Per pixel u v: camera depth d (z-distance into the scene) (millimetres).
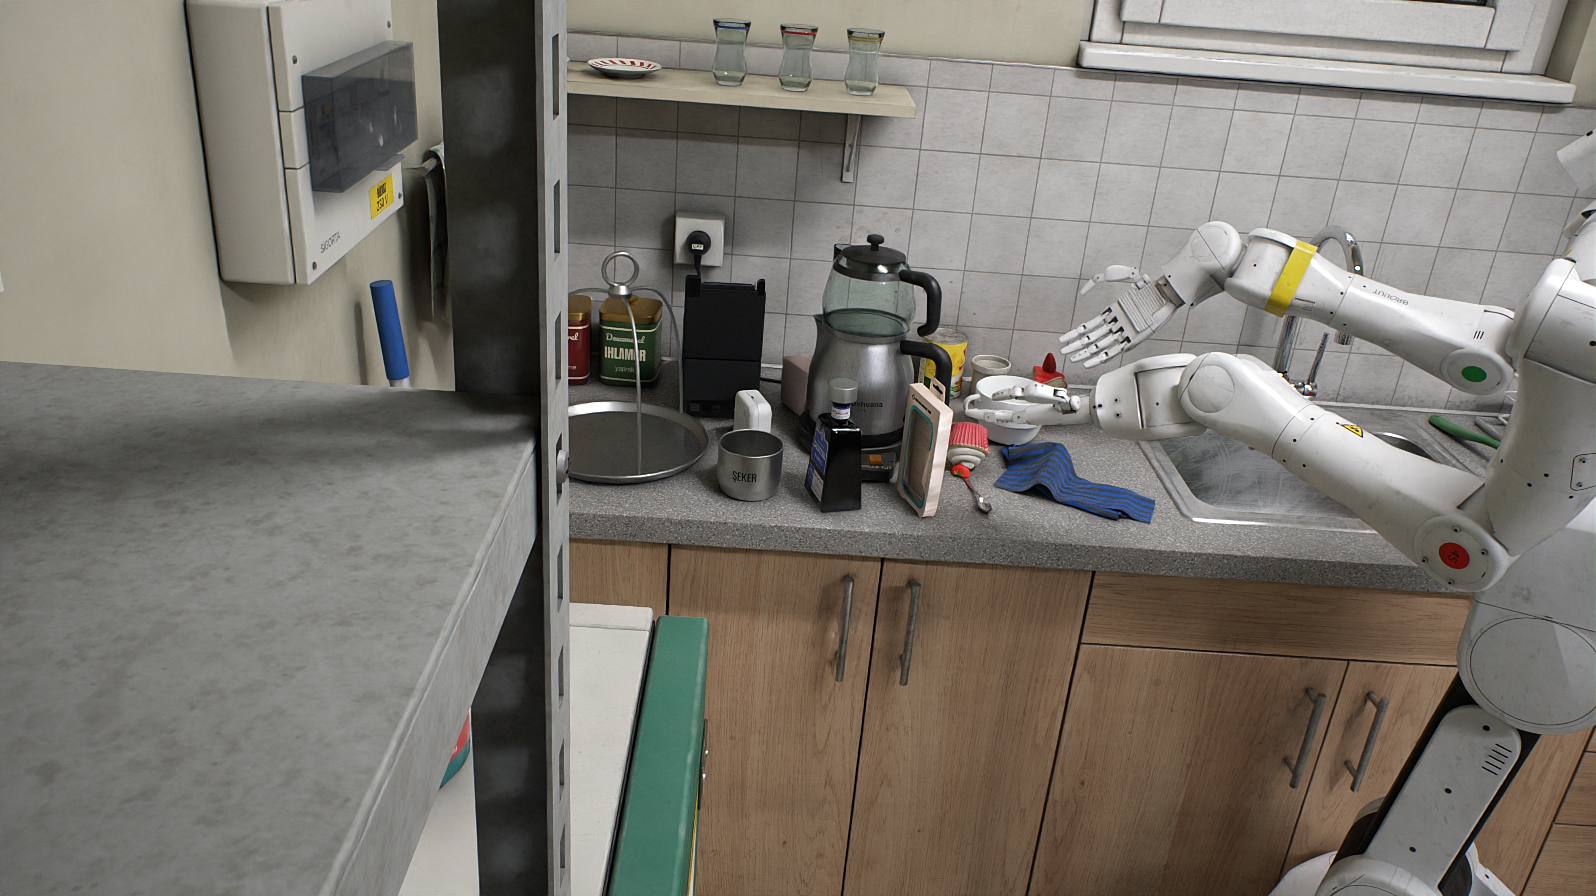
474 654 298
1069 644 1776
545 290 341
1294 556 1672
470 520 313
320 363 1319
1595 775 1875
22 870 199
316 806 217
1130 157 2013
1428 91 1948
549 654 393
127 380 377
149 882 199
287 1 993
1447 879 1490
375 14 1188
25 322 785
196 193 1008
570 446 1813
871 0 1920
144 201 925
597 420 1904
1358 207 2047
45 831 207
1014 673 1798
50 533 293
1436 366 1651
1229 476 2120
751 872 1965
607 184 2035
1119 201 2044
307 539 299
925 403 1652
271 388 379
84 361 857
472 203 365
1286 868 1957
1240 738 1847
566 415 392
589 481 1724
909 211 2053
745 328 1869
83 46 830
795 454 1853
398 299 1586
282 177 1022
